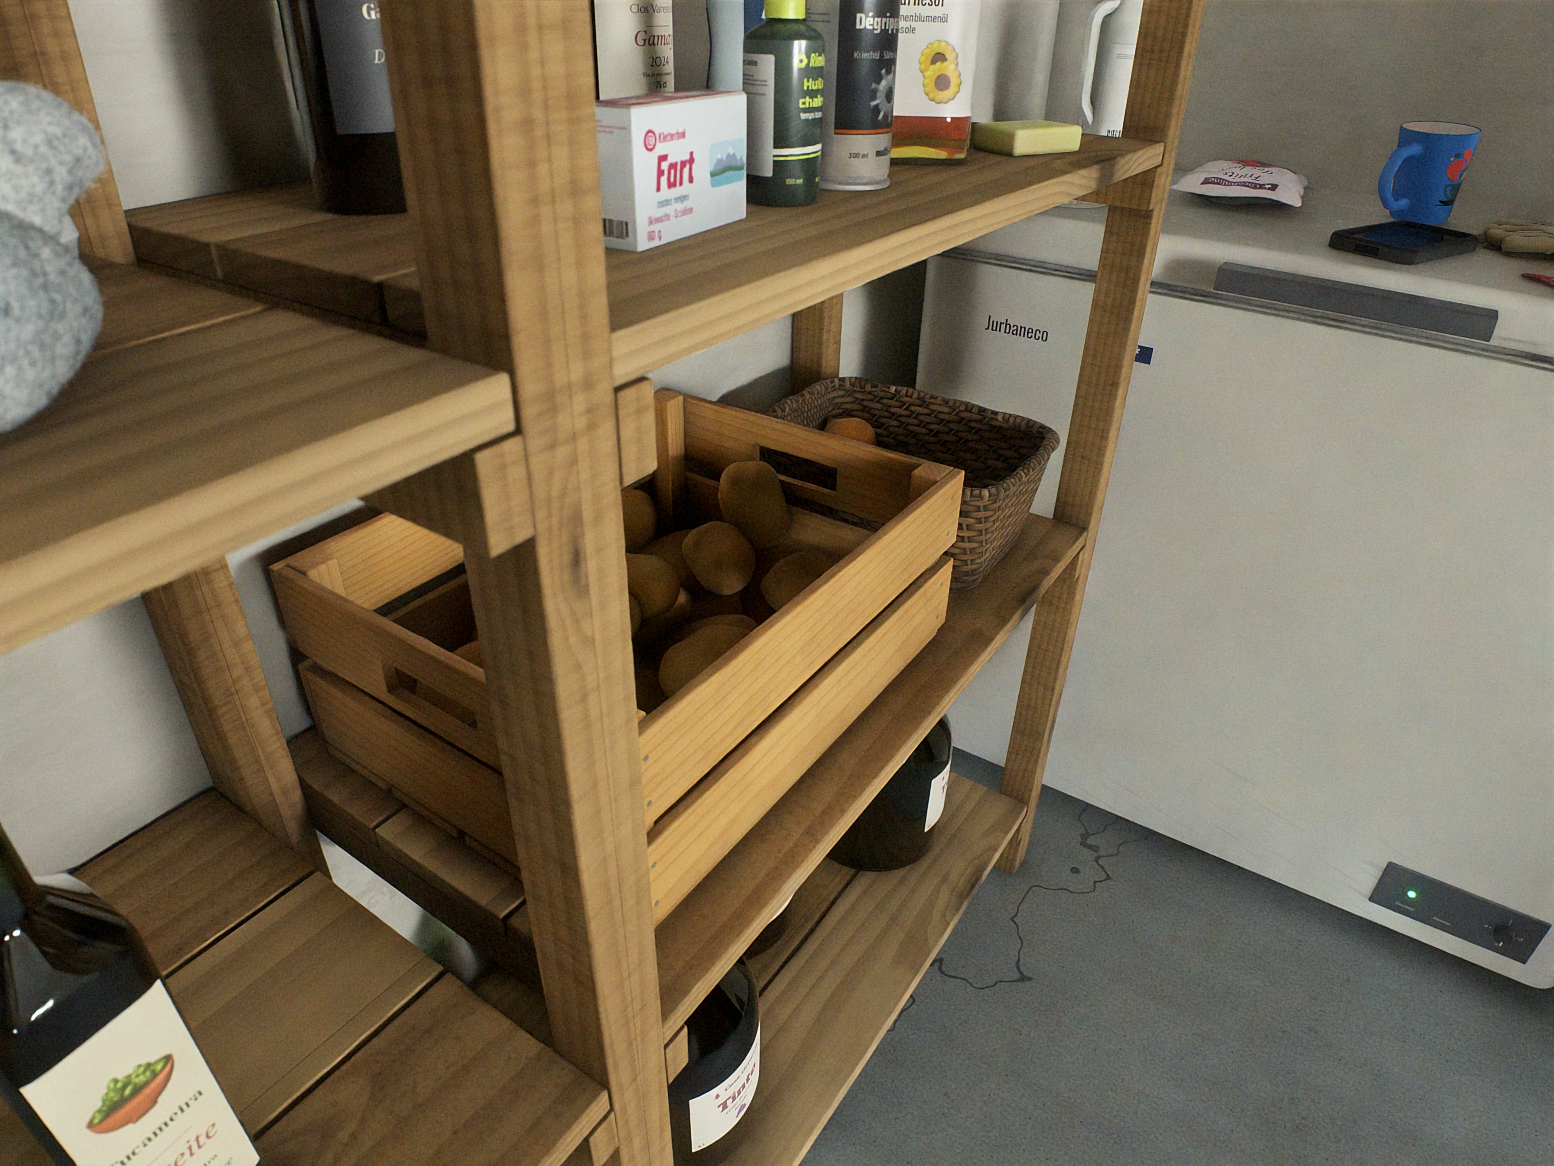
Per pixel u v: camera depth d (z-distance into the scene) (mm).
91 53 494
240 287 460
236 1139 419
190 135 551
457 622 795
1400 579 1037
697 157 455
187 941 580
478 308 296
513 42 259
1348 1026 1146
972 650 861
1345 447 1014
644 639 811
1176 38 809
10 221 251
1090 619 1285
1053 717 1226
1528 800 1053
